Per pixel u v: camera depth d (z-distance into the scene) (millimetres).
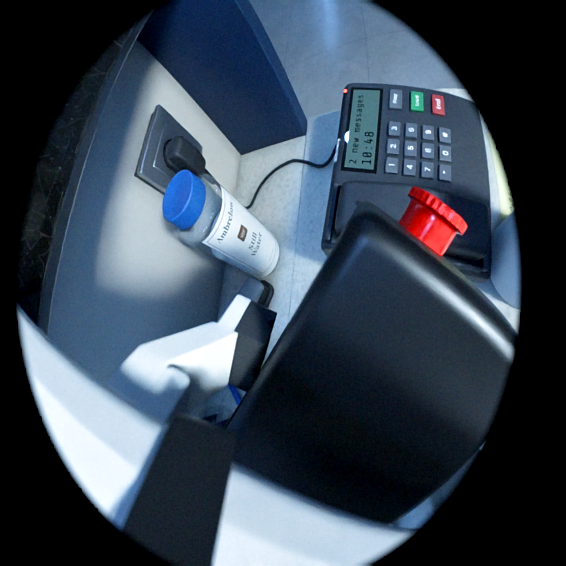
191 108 333
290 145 386
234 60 270
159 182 270
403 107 248
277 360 51
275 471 59
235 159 432
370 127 256
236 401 337
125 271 258
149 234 285
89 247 222
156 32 235
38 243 82
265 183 399
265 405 55
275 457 57
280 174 386
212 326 59
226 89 313
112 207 242
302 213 349
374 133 254
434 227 65
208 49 258
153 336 293
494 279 204
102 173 229
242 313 66
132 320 267
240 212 266
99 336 233
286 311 333
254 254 303
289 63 1506
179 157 268
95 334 229
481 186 208
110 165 236
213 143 379
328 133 351
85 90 92
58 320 196
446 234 65
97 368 230
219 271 402
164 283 307
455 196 189
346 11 1335
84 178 213
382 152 248
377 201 210
